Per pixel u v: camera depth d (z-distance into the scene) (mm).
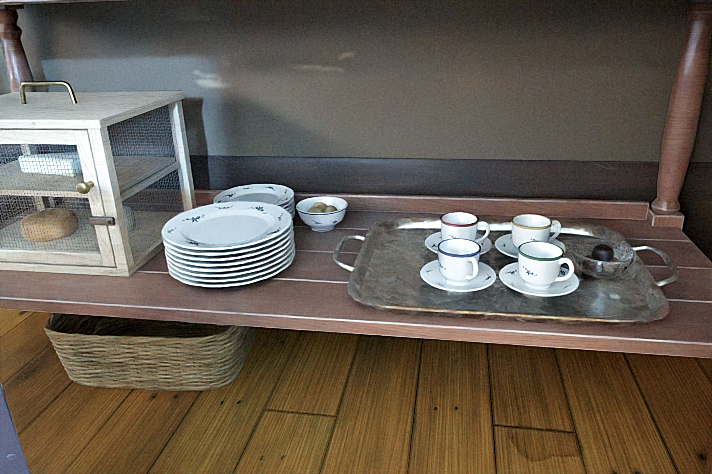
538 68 1075
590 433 872
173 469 831
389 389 986
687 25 1005
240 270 861
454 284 850
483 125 1133
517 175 1148
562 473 801
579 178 1129
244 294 862
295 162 1224
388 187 1201
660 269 894
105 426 922
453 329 759
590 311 777
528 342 746
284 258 894
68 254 935
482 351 1083
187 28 1164
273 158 1234
